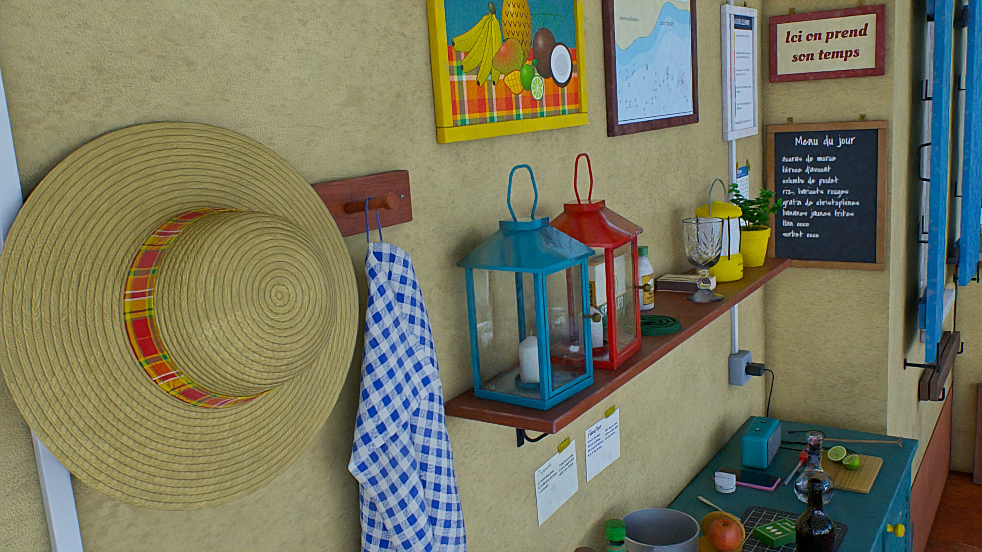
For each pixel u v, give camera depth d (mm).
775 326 2636
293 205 963
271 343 778
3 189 728
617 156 1737
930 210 2556
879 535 1873
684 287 1868
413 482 1050
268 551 1012
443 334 1277
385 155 1150
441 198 1257
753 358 2575
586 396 1268
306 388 945
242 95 947
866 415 2539
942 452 3756
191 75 892
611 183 1720
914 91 2631
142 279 766
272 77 982
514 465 1464
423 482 1077
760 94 2504
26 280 723
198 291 743
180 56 880
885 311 2453
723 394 2360
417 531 1051
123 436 766
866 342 2498
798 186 2509
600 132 1669
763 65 2505
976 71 3427
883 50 2311
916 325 2919
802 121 2476
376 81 1128
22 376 706
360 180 1087
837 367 2558
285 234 815
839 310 2523
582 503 1683
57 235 748
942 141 2554
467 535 1356
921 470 3188
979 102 3537
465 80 1277
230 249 766
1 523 753
